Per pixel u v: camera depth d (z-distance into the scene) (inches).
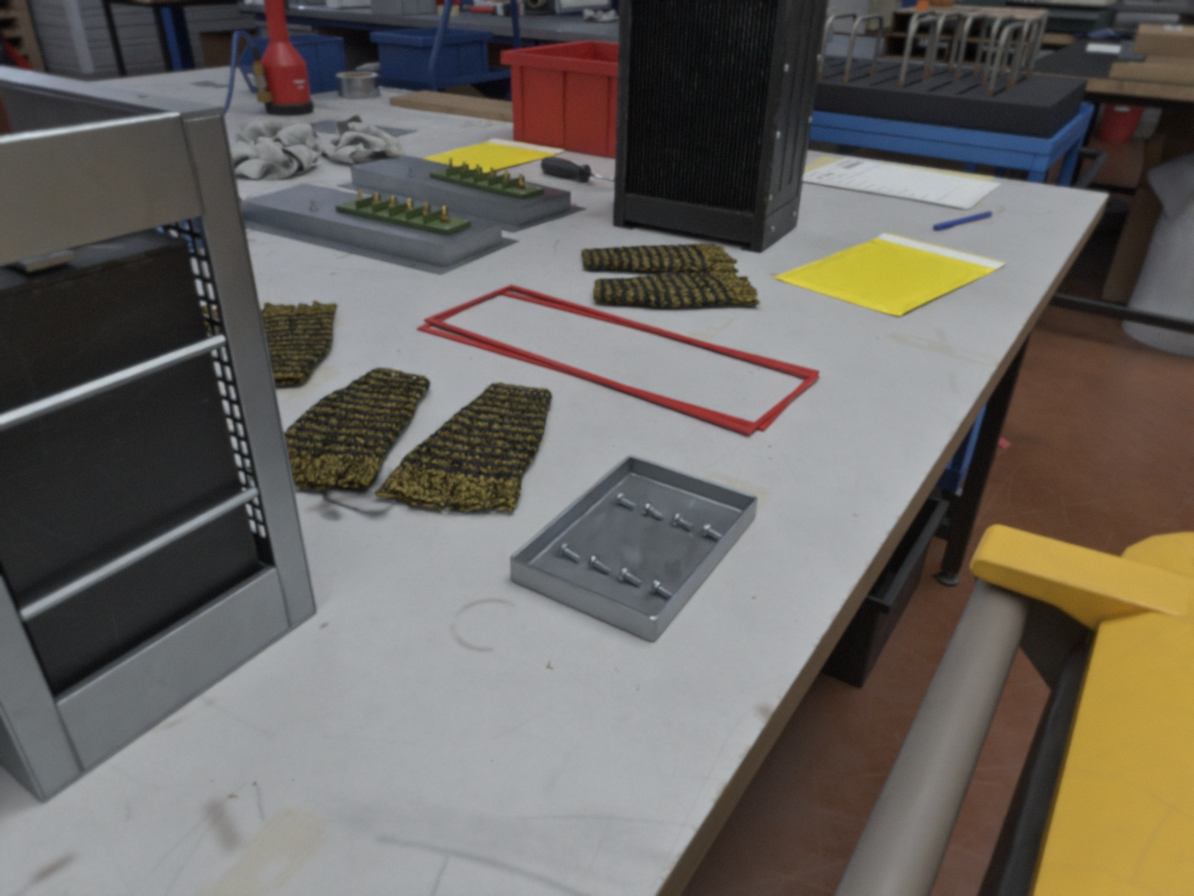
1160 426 101.48
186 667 18.53
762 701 19.27
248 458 18.49
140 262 15.43
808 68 45.16
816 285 42.01
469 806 16.80
